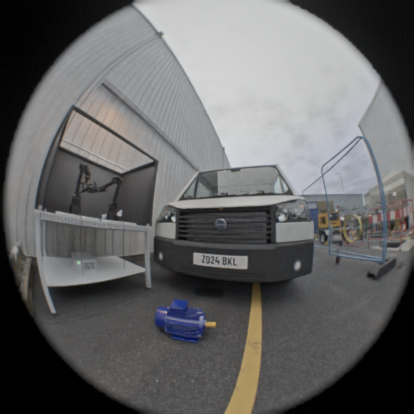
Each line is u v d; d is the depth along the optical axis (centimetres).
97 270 87.7
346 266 121.4
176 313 62.3
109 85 124.0
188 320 61.0
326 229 372.1
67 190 91.3
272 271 95.5
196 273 116.6
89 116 56.8
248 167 245.5
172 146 363.1
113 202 108.2
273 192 167.4
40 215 26.4
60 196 80.8
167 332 55.8
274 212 106.9
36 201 23.6
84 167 73.4
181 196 219.7
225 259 110.5
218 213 137.9
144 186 154.8
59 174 76.6
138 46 125.5
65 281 41.0
